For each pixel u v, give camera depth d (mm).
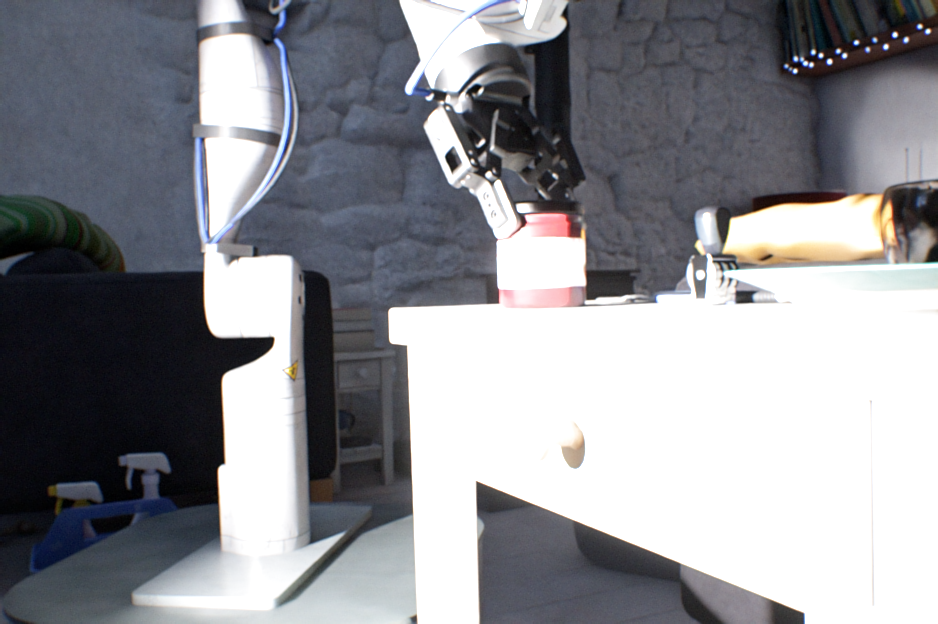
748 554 423
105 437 1882
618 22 3688
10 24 2752
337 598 860
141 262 2937
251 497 972
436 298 3336
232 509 987
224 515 995
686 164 3826
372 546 1030
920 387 321
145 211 2943
